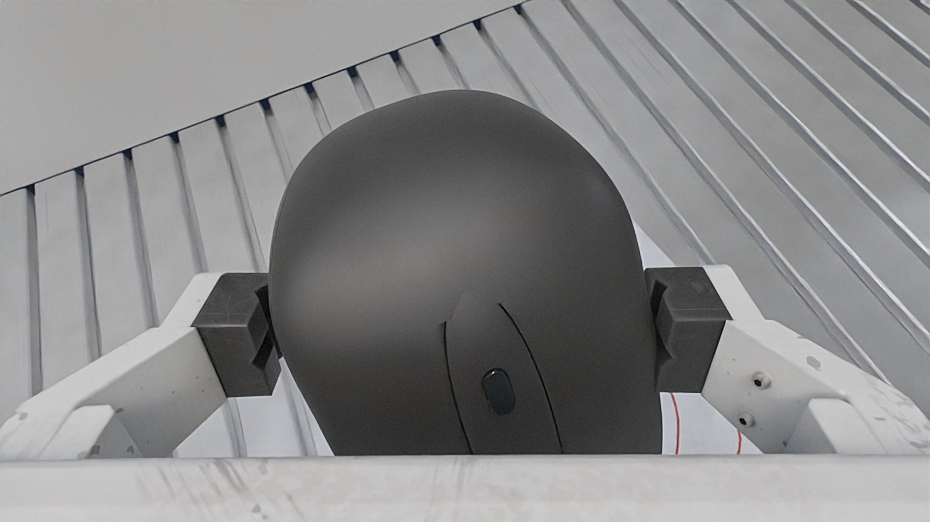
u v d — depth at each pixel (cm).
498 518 5.3
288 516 5.4
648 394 9.9
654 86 48.6
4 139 46.2
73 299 44.3
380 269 8.1
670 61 50.8
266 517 5.4
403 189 8.3
